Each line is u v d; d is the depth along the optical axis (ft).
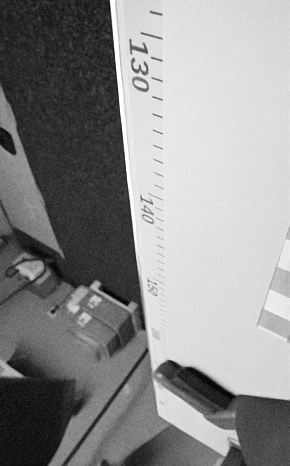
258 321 0.884
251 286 0.805
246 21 0.417
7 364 8.243
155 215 0.802
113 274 8.298
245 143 0.548
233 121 0.530
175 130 0.601
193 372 1.418
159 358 1.512
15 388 0.200
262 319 0.868
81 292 9.725
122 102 0.620
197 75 0.505
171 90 0.546
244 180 0.601
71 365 9.083
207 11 0.431
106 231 7.030
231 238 0.725
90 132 5.173
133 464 7.778
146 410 8.556
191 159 0.629
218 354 1.164
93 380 8.897
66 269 9.752
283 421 0.249
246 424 0.308
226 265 0.798
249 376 1.163
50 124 5.532
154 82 0.550
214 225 0.724
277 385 1.102
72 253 8.727
